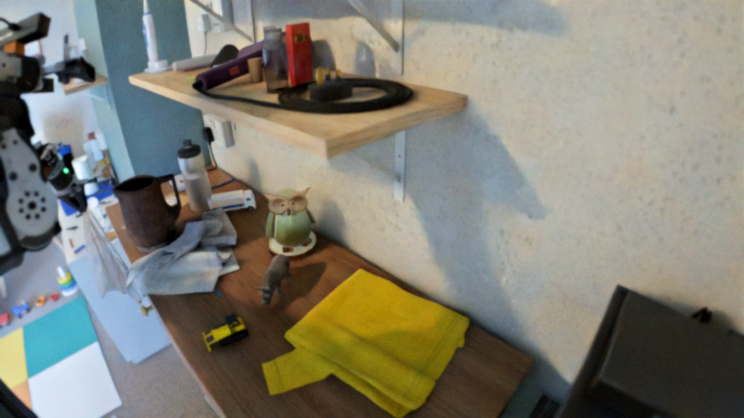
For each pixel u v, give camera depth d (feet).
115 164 5.132
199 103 1.725
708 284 1.105
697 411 0.624
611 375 0.772
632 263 1.342
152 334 4.606
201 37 3.318
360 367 1.827
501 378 1.769
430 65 1.692
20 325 4.801
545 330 1.812
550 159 1.459
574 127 1.329
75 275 3.524
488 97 1.551
